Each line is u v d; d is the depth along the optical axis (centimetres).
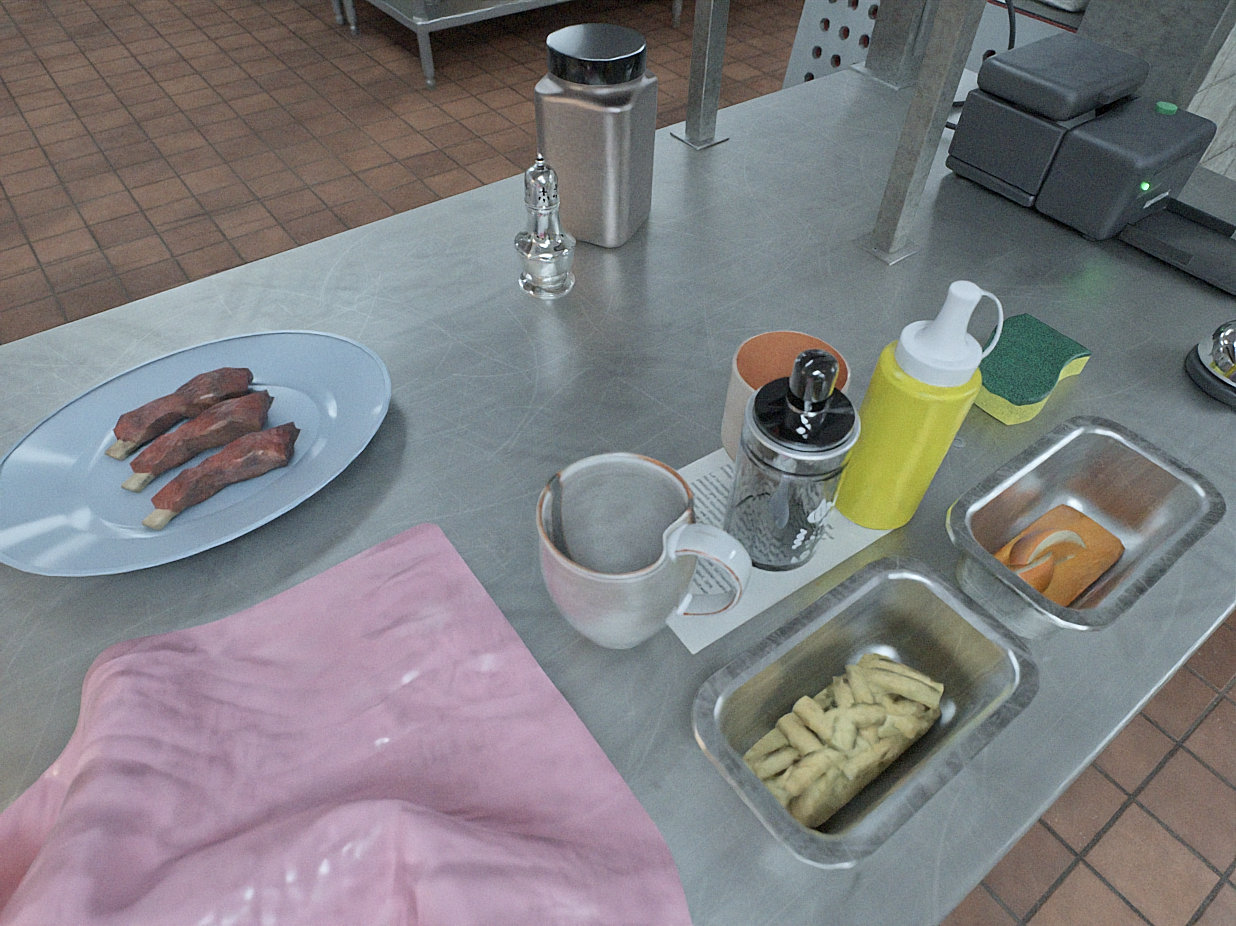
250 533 52.8
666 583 40.6
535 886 33.7
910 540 54.0
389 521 53.8
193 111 289.4
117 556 49.3
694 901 38.9
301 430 58.4
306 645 47.0
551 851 36.6
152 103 292.9
